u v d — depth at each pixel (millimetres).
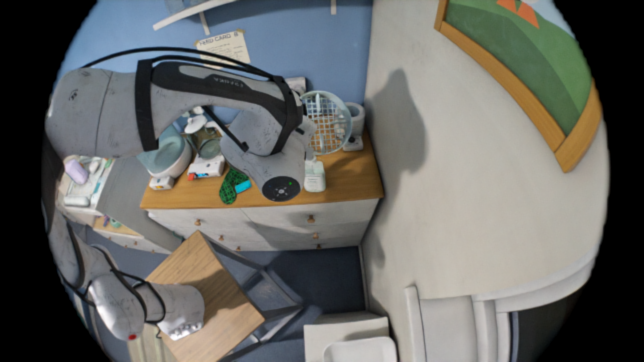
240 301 520
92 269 191
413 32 364
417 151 448
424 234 429
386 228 746
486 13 146
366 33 676
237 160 337
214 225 915
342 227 1003
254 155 337
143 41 538
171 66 178
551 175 120
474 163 252
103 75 119
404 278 551
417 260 464
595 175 56
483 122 223
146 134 176
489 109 206
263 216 833
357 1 569
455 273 295
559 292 149
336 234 1096
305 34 671
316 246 1296
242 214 808
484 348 292
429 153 392
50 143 59
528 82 124
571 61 56
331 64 788
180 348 403
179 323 395
